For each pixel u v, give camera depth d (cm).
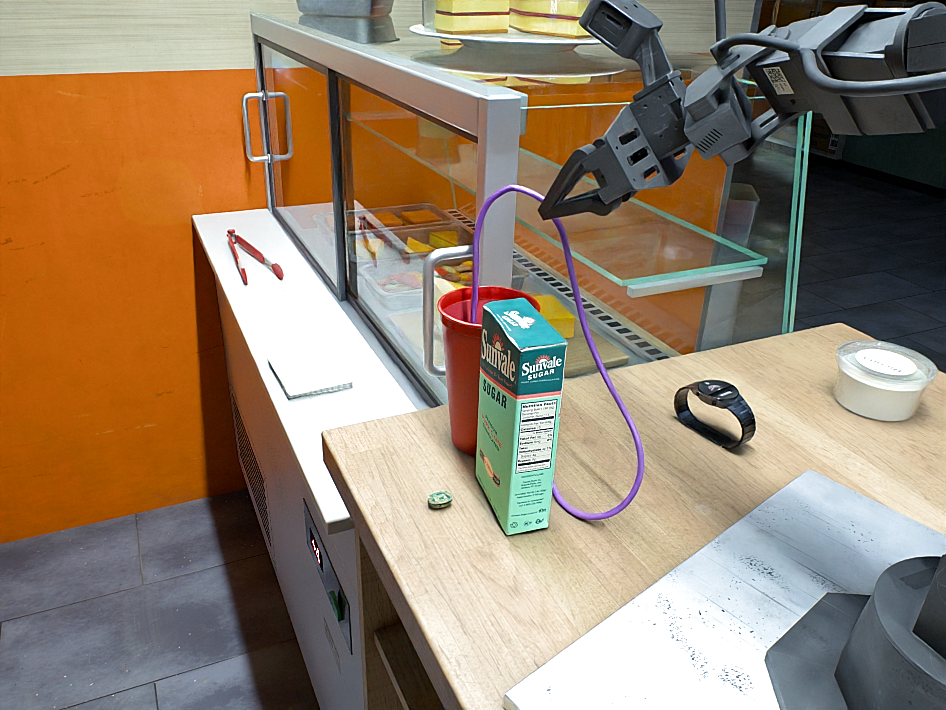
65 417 187.1
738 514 67.7
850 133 48.5
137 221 175.3
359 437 76.7
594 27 54.0
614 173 51.9
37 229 167.2
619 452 75.8
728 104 50.3
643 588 59.2
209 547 195.3
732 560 60.5
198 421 202.6
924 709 41.4
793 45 45.3
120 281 179.2
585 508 67.8
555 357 57.4
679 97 54.0
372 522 65.2
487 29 101.7
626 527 65.7
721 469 73.7
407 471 71.9
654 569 61.1
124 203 172.5
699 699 48.8
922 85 34.7
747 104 53.4
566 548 63.1
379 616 90.1
